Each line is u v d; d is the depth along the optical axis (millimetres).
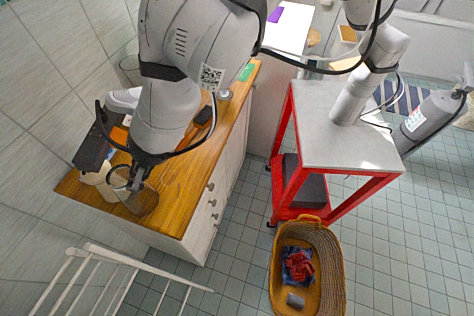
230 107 778
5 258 518
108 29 613
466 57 1986
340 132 790
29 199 535
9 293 551
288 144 1758
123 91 300
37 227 576
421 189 1565
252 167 1629
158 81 221
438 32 1908
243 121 1112
